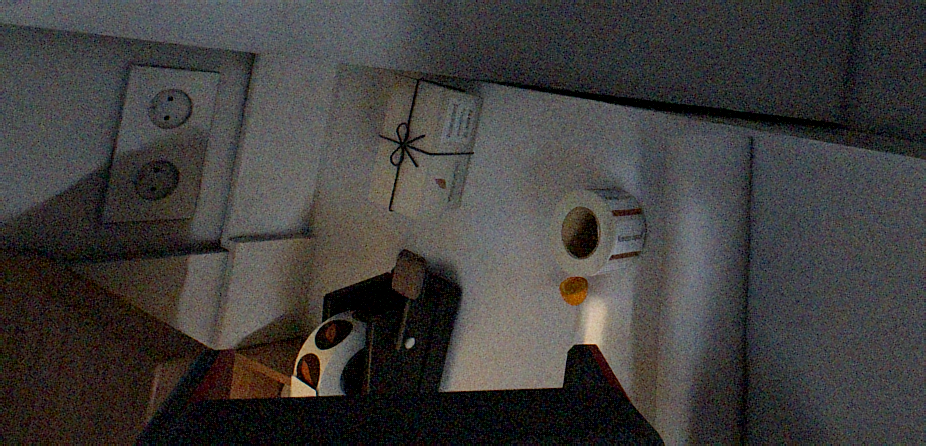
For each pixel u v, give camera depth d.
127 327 0.567
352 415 0.173
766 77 1.339
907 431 0.579
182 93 0.818
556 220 0.702
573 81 0.942
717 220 0.629
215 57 0.845
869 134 1.573
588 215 0.719
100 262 0.759
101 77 0.760
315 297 0.919
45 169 0.730
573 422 0.184
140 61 0.786
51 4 0.515
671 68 1.107
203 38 0.595
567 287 0.720
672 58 1.106
